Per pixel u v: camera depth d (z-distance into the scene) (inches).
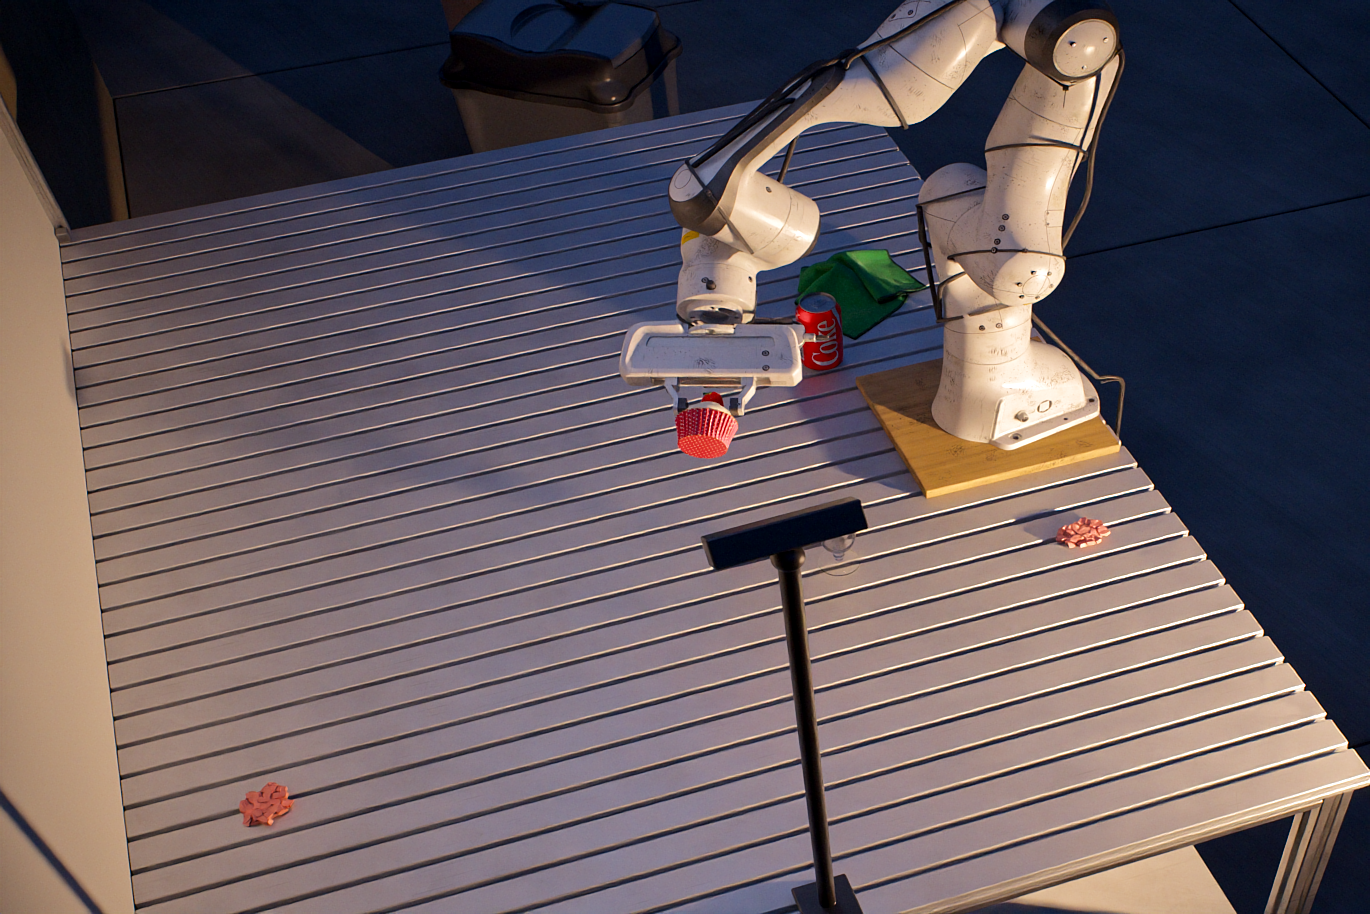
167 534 89.55
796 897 72.83
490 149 145.82
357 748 79.74
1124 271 149.47
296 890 74.06
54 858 64.84
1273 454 132.71
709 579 86.59
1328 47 175.45
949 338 88.78
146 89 173.77
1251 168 160.29
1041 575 86.37
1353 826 108.37
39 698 69.98
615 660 82.92
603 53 135.52
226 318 102.46
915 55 72.83
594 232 107.83
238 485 92.08
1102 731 79.35
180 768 78.80
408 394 97.12
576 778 78.00
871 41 73.90
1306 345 141.92
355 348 100.17
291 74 175.33
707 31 179.97
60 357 96.78
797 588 55.22
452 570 87.35
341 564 87.79
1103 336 143.23
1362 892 104.96
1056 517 89.26
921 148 163.65
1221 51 175.25
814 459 92.71
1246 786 77.02
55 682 73.17
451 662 83.15
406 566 88.02
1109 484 90.93
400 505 90.77
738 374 77.64
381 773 78.66
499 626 84.60
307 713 80.94
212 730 80.33
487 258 106.09
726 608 85.18
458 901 73.52
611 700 81.17
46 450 85.82
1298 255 150.65
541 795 77.49
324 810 77.00
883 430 94.26
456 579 87.18
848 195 110.19
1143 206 156.29
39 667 71.51
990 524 88.99
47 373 92.02
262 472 92.76
